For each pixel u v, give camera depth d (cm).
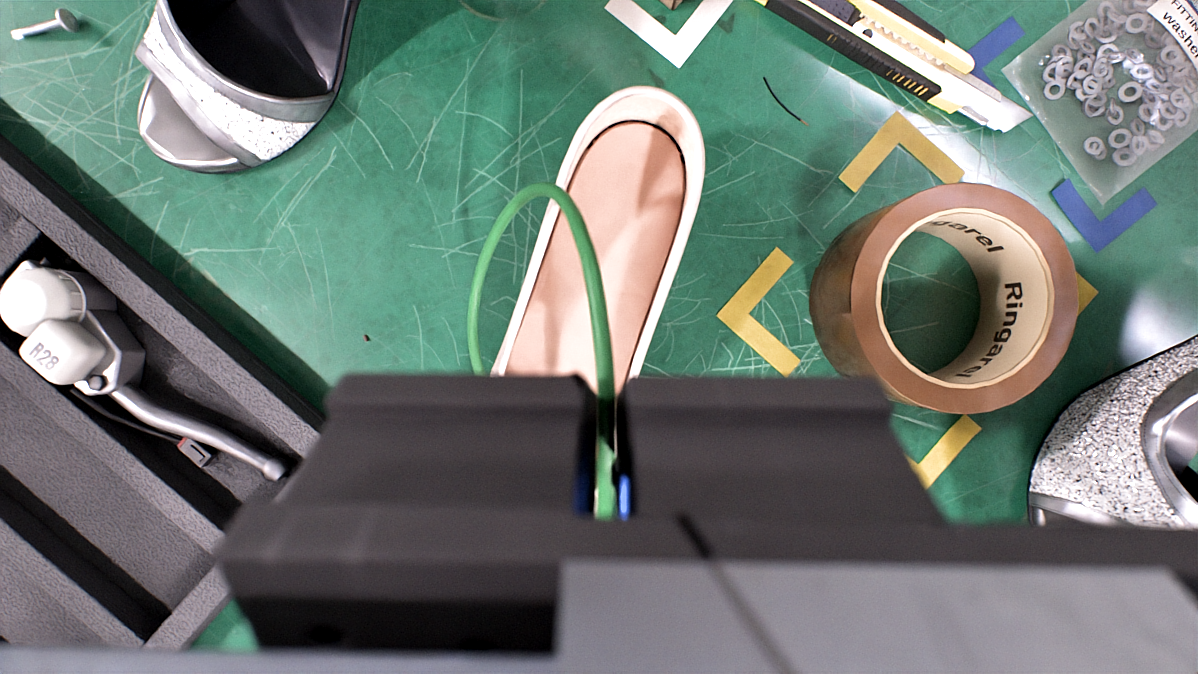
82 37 31.2
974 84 31.7
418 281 31.7
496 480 5.2
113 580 30.6
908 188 32.2
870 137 32.1
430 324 31.7
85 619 29.1
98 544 30.6
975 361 30.5
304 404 30.8
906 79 31.1
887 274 32.2
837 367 31.5
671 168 26.3
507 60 31.7
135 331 30.6
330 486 5.2
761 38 32.0
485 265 24.1
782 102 32.0
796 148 32.1
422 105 31.6
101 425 29.2
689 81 31.9
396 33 31.6
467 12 31.6
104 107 31.3
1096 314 32.5
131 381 29.7
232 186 31.4
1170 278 32.5
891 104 32.2
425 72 31.6
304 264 31.5
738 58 32.0
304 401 31.0
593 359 28.8
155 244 31.4
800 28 31.8
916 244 32.2
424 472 5.3
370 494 5.1
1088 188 32.4
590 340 28.4
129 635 29.1
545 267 27.4
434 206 31.7
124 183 31.3
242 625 31.6
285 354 31.5
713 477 5.3
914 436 32.3
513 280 31.8
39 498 30.5
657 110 24.6
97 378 28.3
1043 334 27.5
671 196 26.5
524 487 5.2
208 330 29.7
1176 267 32.5
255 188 31.5
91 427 29.0
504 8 31.7
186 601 29.1
